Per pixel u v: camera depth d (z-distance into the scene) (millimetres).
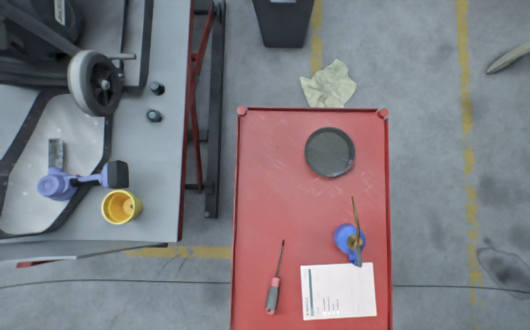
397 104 1716
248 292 881
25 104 1055
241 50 1757
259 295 880
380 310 874
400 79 1732
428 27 1766
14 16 619
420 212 1647
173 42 1078
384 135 935
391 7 1781
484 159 1678
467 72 1734
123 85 993
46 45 842
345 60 1746
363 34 1763
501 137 1691
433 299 1596
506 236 1631
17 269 1628
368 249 893
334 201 909
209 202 1648
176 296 1605
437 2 1783
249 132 934
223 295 1605
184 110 1055
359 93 1724
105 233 1005
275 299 851
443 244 1628
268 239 898
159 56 1073
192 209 1656
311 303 876
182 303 1601
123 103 1054
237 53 1755
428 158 1680
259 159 925
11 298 1613
